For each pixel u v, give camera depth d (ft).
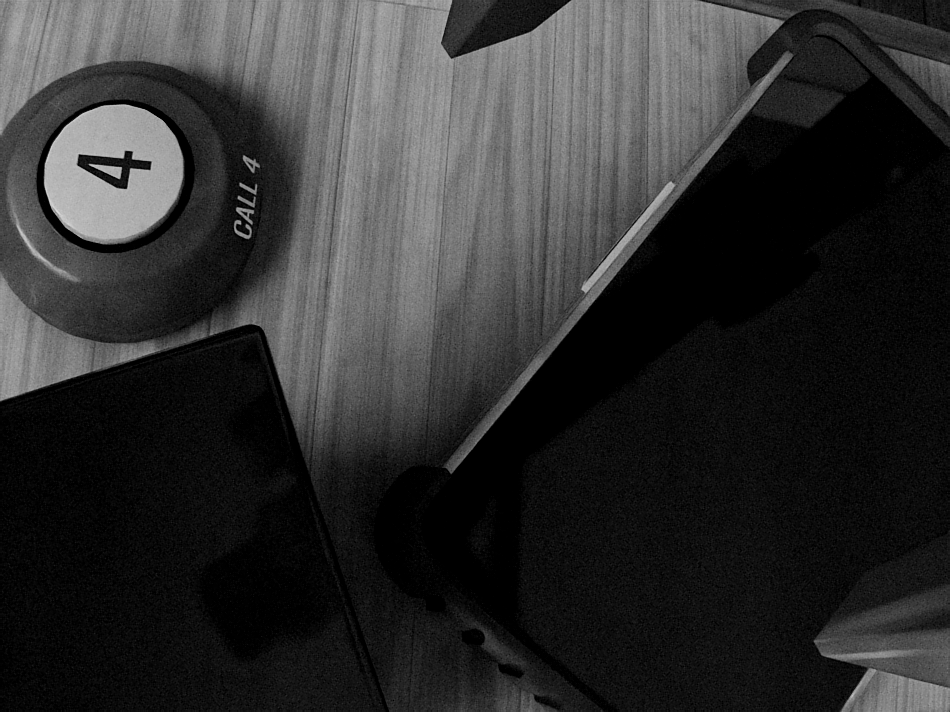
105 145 0.885
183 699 0.620
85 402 0.639
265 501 0.652
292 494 0.657
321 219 1.022
